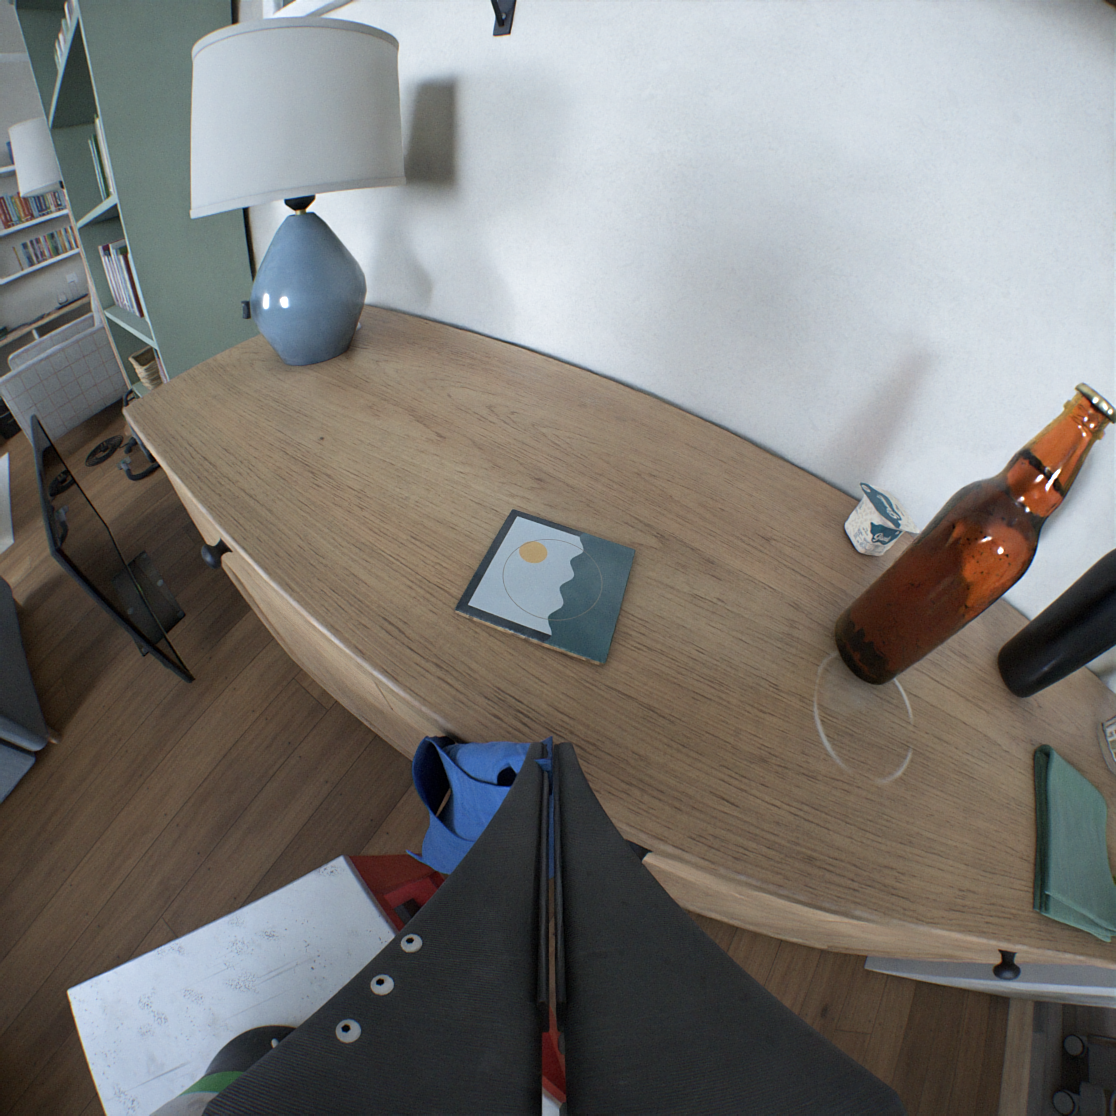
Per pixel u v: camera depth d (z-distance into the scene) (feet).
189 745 2.345
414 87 1.026
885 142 0.624
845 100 0.595
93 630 2.582
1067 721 0.785
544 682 0.737
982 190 0.546
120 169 0.885
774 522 1.165
